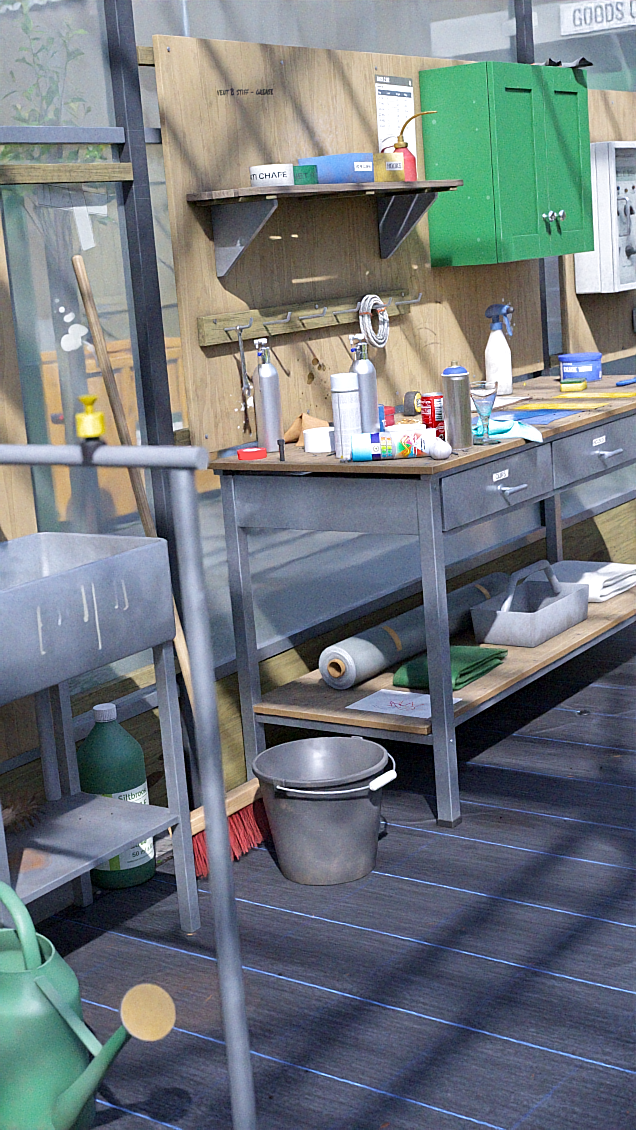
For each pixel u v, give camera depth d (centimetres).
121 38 360.3
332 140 426.8
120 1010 219.0
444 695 366.8
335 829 341.6
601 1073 261.9
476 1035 277.3
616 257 540.4
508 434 389.7
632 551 612.4
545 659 421.1
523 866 347.4
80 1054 255.0
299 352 419.4
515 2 516.7
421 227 466.3
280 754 362.1
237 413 398.9
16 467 337.4
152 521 359.6
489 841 363.0
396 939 317.3
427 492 357.6
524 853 354.4
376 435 367.0
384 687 407.1
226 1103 261.7
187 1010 294.7
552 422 412.2
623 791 388.0
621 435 439.3
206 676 181.5
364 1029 282.6
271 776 341.7
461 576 504.1
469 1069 266.4
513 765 412.7
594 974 296.0
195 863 353.4
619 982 292.2
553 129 479.7
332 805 339.6
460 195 461.2
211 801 184.4
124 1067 275.8
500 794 392.6
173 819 321.8
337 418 375.0
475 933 317.2
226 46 387.9
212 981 305.5
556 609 441.2
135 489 358.4
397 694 399.9
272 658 423.0
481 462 373.4
